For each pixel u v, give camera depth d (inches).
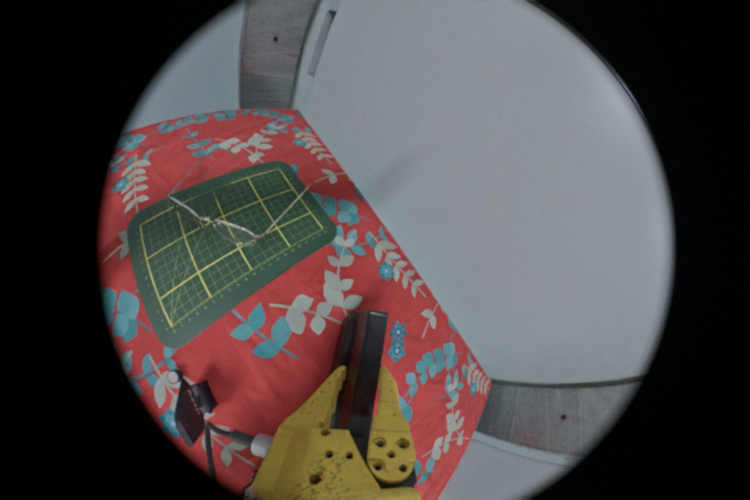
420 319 8.33
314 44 7.51
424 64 5.34
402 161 9.65
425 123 7.39
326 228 7.52
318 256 6.78
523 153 5.14
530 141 4.66
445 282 12.19
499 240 7.91
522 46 2.38
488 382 9.00
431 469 3.88
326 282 6.48
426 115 7.09
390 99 7.68
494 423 8.54
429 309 9.02
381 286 7.93
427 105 6.72
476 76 4.45
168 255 2.88
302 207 7.22
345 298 6.64
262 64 7.16
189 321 2.77
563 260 5.62
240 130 6.63
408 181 10.15
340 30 5.80
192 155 4.34
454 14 2.75
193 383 2.02
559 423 4.42
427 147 8.12
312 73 10.31
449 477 3.75
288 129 9.06
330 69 8.49
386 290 7.99
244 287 4.44
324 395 2.73
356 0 3.65
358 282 7.33
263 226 5.74
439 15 3.08
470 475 7.87
